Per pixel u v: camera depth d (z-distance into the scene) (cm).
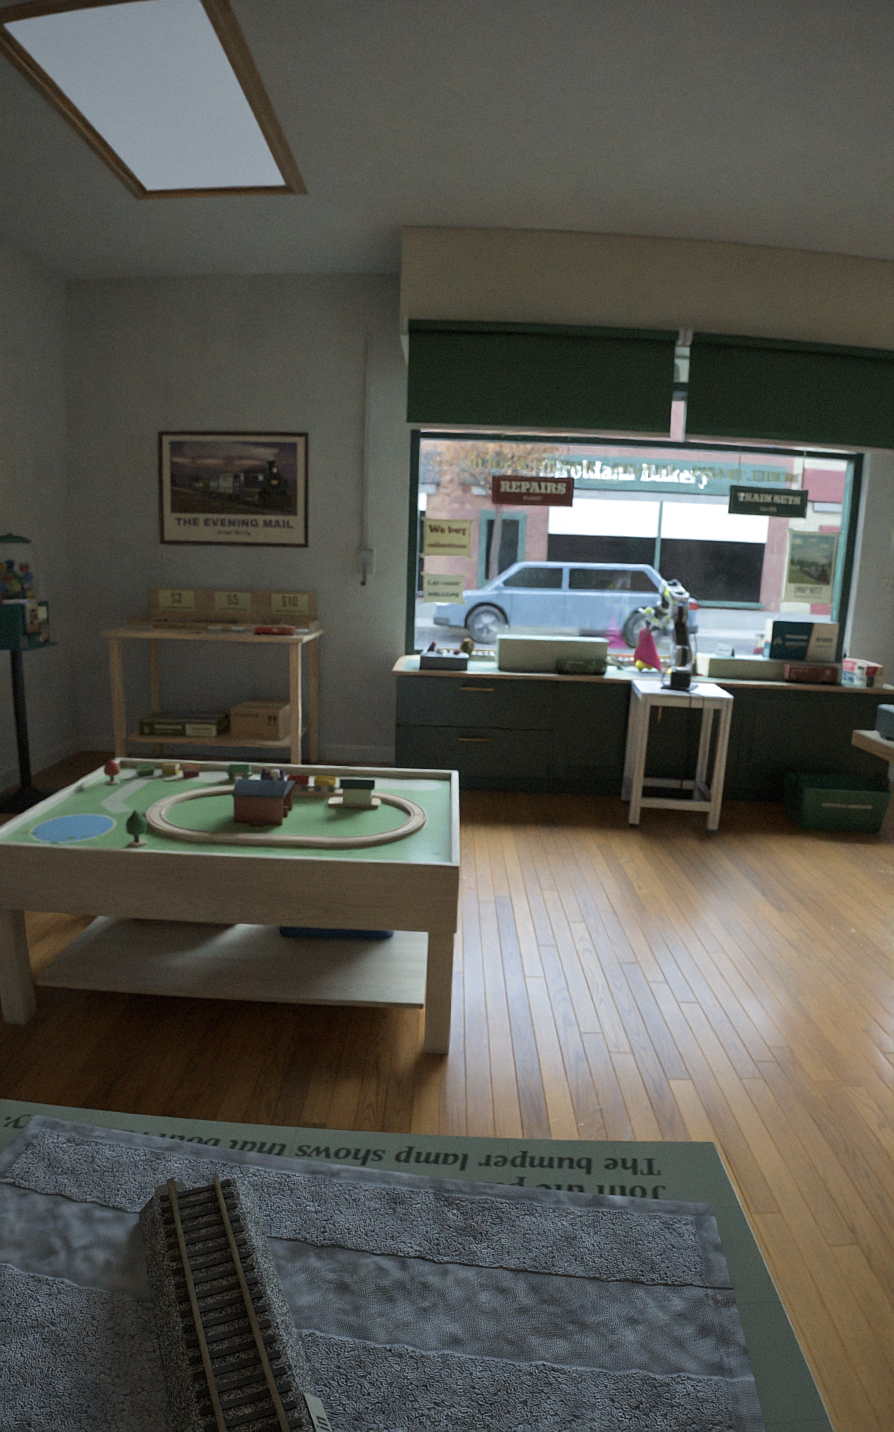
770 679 383.6
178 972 191.9
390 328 395.5
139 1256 27.6
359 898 168.5
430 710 379.2
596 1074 172.7
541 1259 28.4
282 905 169.4
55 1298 25.3
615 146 252.8
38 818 192.6
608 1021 194.0
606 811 366.6
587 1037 186.9
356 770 243.2
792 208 286.9
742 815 367.0
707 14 176.7
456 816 199.2
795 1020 194.9
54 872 169.4
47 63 200.1
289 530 418.7
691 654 341.6
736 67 199.5
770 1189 137.5
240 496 415.5
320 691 438.1
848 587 422.8
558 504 392.7
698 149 249.7
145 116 236.1
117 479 415.8
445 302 335.6
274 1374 22.3
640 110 228.5
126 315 396.8
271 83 220.1
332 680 436.5
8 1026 179.8
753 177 265.5
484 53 203.4
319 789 220.4
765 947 234.9
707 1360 24.0
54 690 416.2
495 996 204.2
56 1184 30.7
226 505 416.7
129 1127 35.2
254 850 177.0
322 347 398.4
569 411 342.5
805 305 330.4
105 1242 28.0
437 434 413.6
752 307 331.6
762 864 304.3
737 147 245.5
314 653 424.7
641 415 341.9
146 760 244.6
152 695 432.4
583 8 179.9
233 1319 24.2
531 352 337.9
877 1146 147.8
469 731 380.9
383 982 191.2
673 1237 29.5
